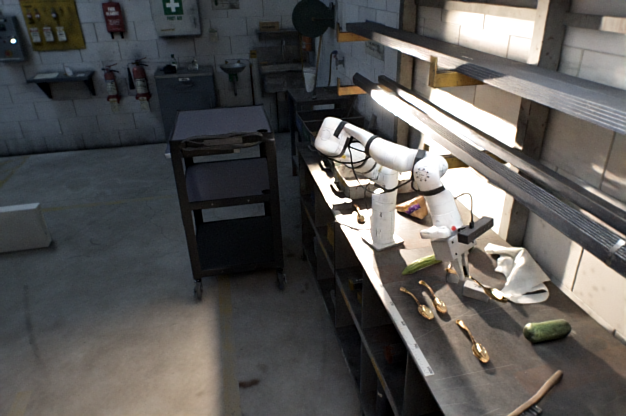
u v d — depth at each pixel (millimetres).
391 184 1716
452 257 1216
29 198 4398
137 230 3801
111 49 5199
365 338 1893
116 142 5653
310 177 3109
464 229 1180
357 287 2177
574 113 1032
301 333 2677
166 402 2264
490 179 1452
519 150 1710
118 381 2388
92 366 2483
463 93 2235
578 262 1619
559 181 1354
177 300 2972
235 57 5531
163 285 3118
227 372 2426
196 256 2855
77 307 2929
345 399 2259
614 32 1358
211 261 3015
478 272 1673
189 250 2827
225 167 3199
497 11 1849
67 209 4172
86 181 4737
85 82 5062
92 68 5240
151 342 2636
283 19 5466
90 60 5200
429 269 1695
